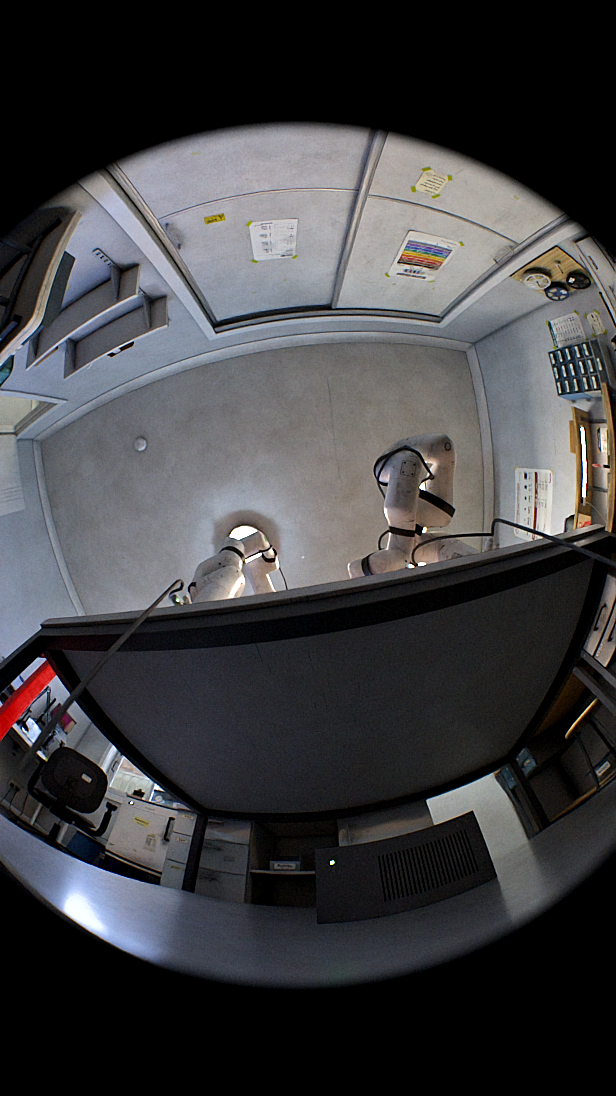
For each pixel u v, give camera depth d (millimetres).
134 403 1731
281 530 2119
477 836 248
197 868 499
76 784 730
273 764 619
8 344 184
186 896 255
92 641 418
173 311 929
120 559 2194
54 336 530
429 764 667
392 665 483
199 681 497
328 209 361
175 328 1113
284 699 511
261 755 599
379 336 1556
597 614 586
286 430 1862
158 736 589
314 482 1995
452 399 1735
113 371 1334
